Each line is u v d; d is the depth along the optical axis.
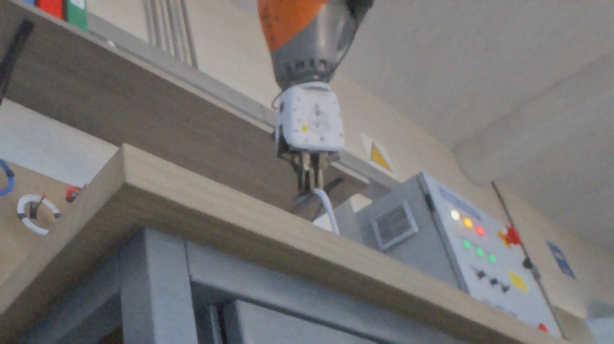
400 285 0.500
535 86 2.525
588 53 2.406
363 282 0.485
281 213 0.445
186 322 0.379
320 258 0.450
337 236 0.476
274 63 0.905
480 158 2.742
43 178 1.197
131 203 0.382
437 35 2.277
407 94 2.568
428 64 2.410
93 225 0.403
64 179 1.256
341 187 1.561
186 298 0.390
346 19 0.882
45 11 1.116
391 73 2.462
